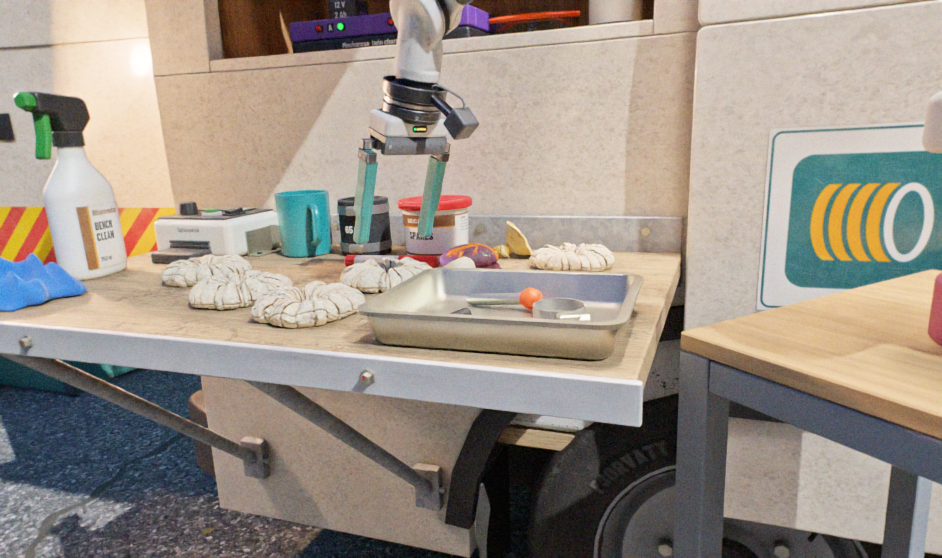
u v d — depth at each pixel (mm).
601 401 482
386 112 696
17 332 694
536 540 1169
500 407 514
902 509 779
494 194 1009
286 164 1128
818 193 807
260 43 1272
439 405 1140
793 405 478
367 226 740
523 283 685
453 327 541
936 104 433
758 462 916
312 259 986
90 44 1463
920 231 781
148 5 1158
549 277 676
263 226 1063
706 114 829
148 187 1513
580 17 1253
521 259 923
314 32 1147
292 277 868
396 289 630
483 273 699
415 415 1163
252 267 944
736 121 820
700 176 850
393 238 1077
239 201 1183
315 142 1098
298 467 1292
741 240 852
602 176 945
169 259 986
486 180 1008
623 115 914
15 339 698
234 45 1207
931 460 403
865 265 809
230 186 1182
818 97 783
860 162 784
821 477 891
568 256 814
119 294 811
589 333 504
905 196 777
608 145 931
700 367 547
